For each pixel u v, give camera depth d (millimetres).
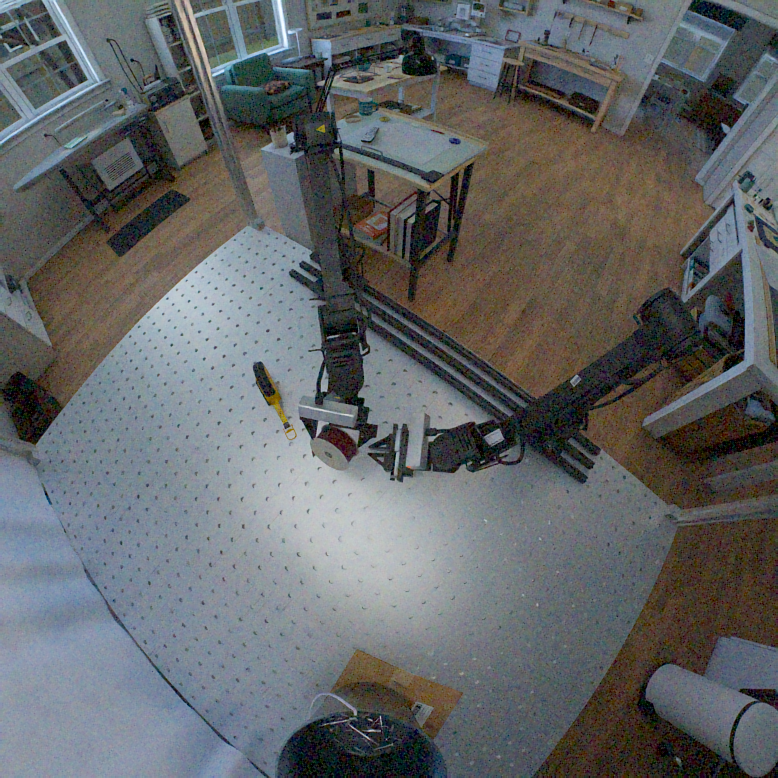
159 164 2657
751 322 1015
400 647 671
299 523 793
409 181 1250
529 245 2323
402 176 1254
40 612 457
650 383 1881
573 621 678
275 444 871
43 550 603
